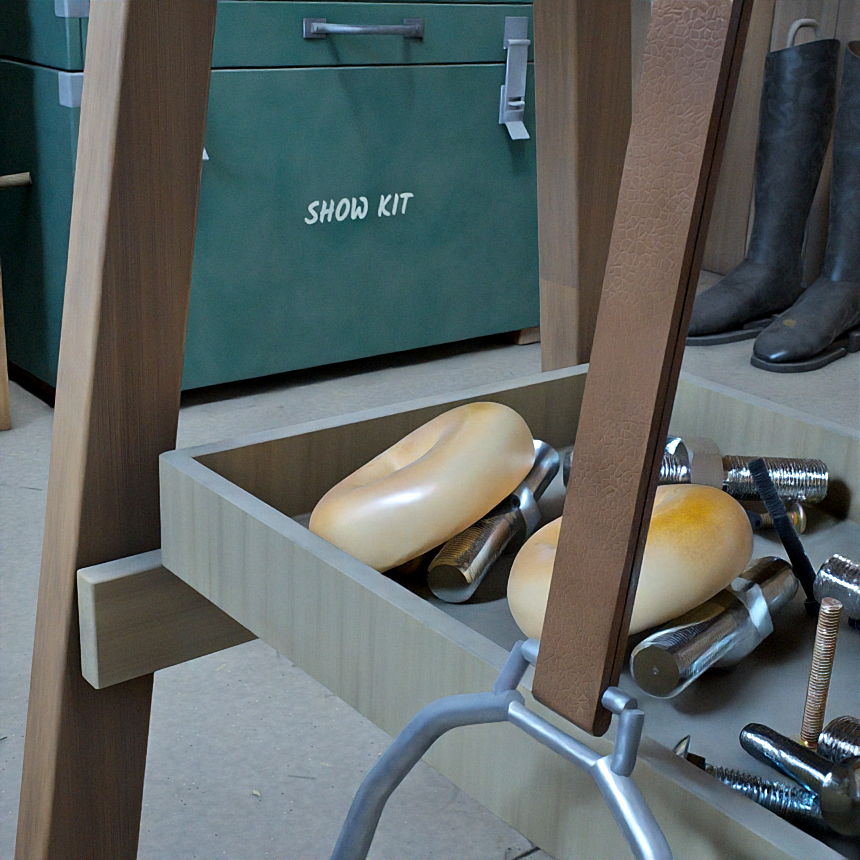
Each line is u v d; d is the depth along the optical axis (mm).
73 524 659
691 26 319
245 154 1737
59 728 686
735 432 776
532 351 2138
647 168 333
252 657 1188
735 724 528
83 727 695
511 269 2091
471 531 629
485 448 592
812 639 597
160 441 674
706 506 542
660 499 585
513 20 1947
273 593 582
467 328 2069
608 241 835
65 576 667
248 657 1188
